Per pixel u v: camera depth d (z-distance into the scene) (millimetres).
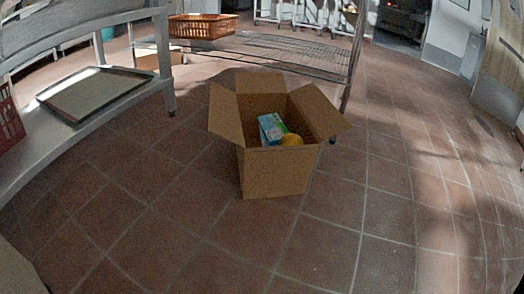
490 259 341
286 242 526
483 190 625
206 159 768
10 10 1179
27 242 366
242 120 823
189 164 742
